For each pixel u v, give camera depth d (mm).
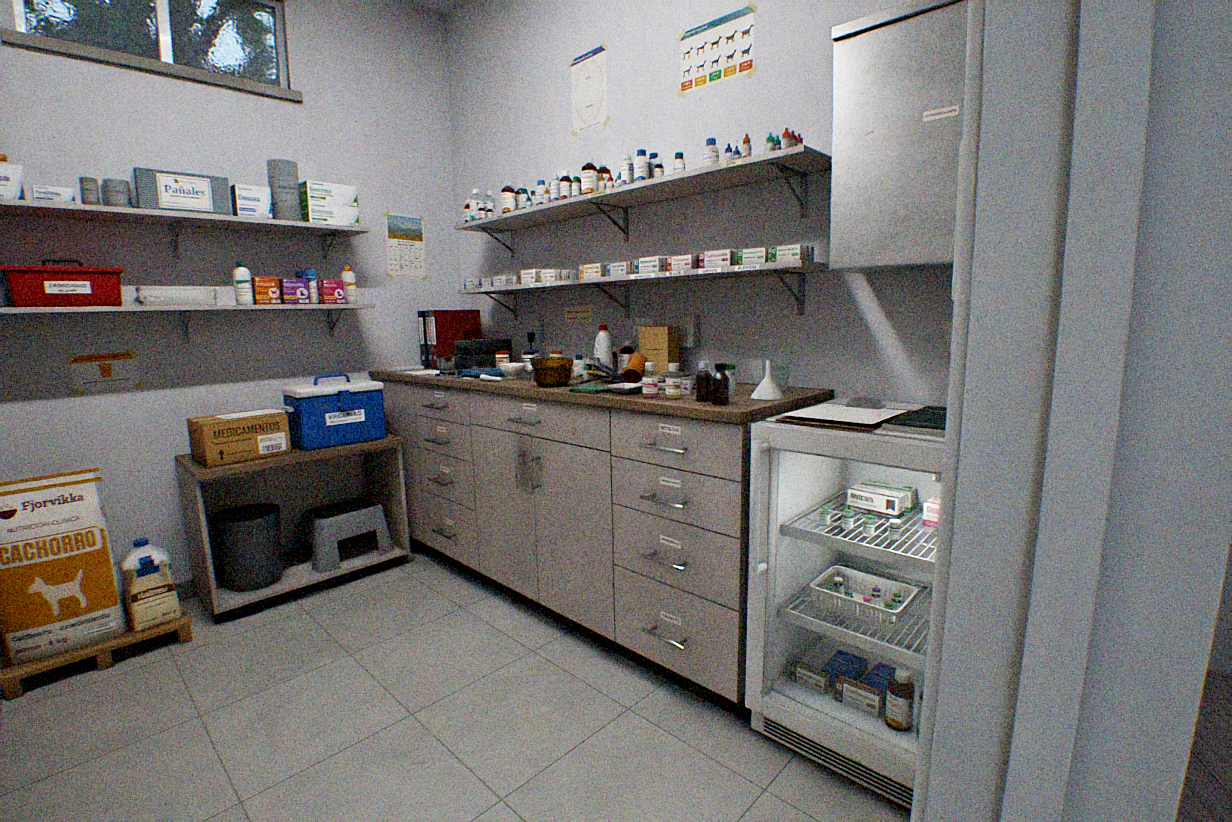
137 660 1932
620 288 2362
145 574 2001
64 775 1412
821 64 1687
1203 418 259
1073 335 281
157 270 2211
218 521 2331
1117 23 252
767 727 1506
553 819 1300
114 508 2181
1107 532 290
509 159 2749
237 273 2237
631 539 1740
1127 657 290
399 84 2831
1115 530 288
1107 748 300
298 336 2615
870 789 1359
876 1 1559
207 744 1537
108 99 2045
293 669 1888
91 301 1914
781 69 1774
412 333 3016
